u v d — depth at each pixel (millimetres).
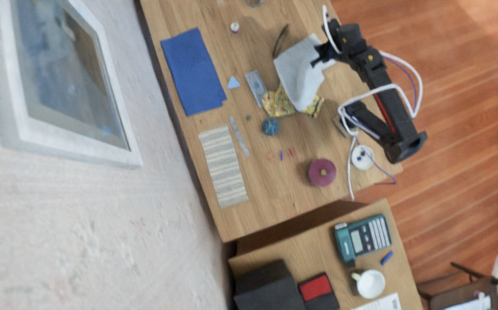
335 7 2137
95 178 427
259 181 1254
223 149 1269
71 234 314
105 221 407
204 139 1273
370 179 1254
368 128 1023
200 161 1263
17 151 271
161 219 670
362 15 2130
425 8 2143
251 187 1251
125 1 1170
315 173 1198
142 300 417
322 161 1203
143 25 1464
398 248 1204
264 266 1184
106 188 452
